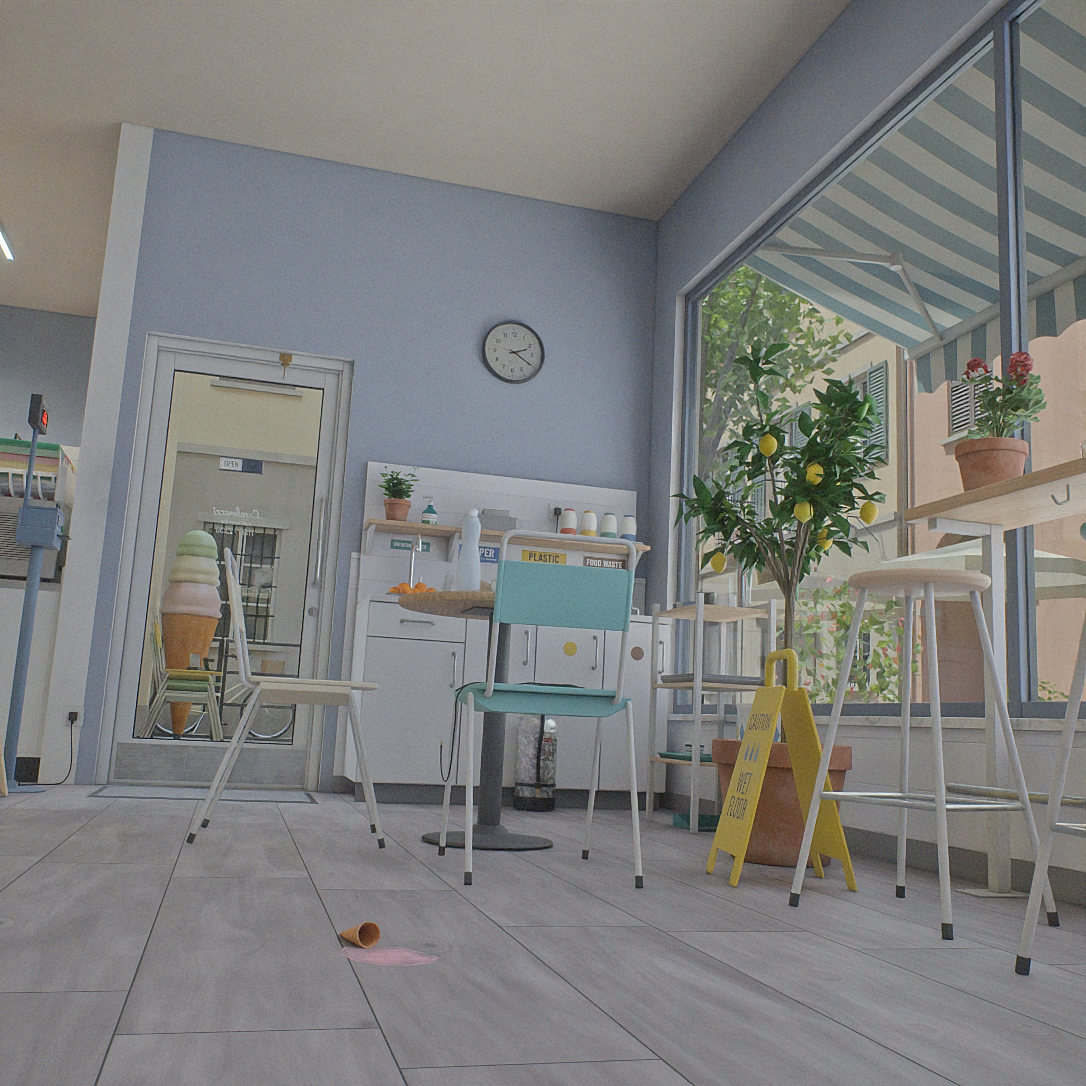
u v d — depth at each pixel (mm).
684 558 5409
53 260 7022
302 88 4942
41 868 2383
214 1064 1134
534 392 5696
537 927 1988
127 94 5063
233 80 4906
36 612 4914
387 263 5577
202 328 5263
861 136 4098
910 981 1697
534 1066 1182
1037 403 2789
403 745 4671
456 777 4733
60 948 1627
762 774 2695
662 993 1538
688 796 4913
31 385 7835
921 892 2715
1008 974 1786
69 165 5763
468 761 2587
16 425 7765
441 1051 1218
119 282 5186
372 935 1764
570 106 4977
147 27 4554
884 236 5212
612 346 5863
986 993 1641
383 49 4622
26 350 7862
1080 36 3798
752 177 4896
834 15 4258
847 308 5951
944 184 4714
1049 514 2740
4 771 4071
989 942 2070
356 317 5487
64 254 6919
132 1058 1140
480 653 4826
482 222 5760
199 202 5352
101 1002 1346
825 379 3467
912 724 3311
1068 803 2409
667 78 4725
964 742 3105
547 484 5598
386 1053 1201
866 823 3538
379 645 4707
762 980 1652
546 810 4694
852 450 3347
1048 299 5144
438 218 5694
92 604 4935
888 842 3412
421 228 5658
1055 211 4633
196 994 1406
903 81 3759
